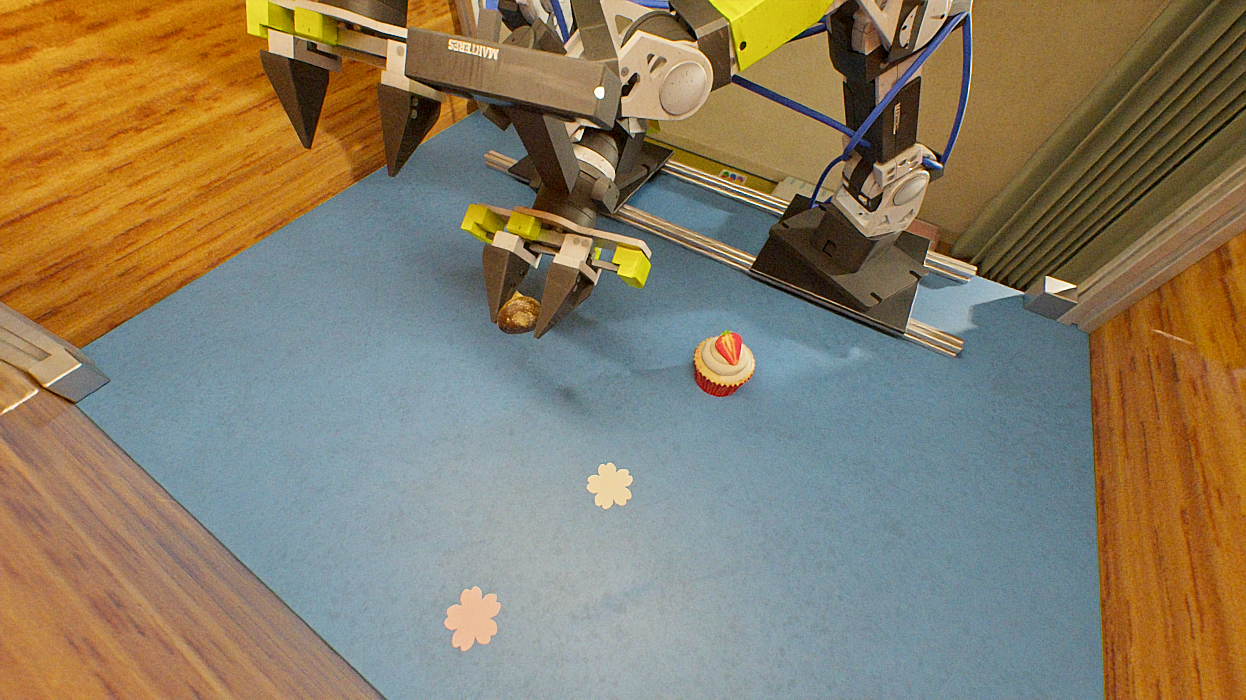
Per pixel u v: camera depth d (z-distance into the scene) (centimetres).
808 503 44.2
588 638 37.1
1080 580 40.7
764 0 29.7
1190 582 34.0
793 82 186.8
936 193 185.9
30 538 22.3
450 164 77.0
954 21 34.9
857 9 34.4
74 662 17.2
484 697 34.7
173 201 54.1
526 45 29.4
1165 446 41.1
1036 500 45.0
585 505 43.5
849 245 56.5
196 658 22.7
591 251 34.5
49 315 49.2
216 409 48.5
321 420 48.1
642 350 54.7
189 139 52.8
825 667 36.4
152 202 52.5
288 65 31.0
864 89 40.9
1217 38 111.9
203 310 56.6
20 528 22.4
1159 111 125.7
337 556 40.3
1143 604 36.4
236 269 61.0
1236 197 42.9
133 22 45.1
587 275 35.1
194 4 48.3
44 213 45.6
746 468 46.2
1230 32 112.4
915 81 38.9
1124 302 53.7
